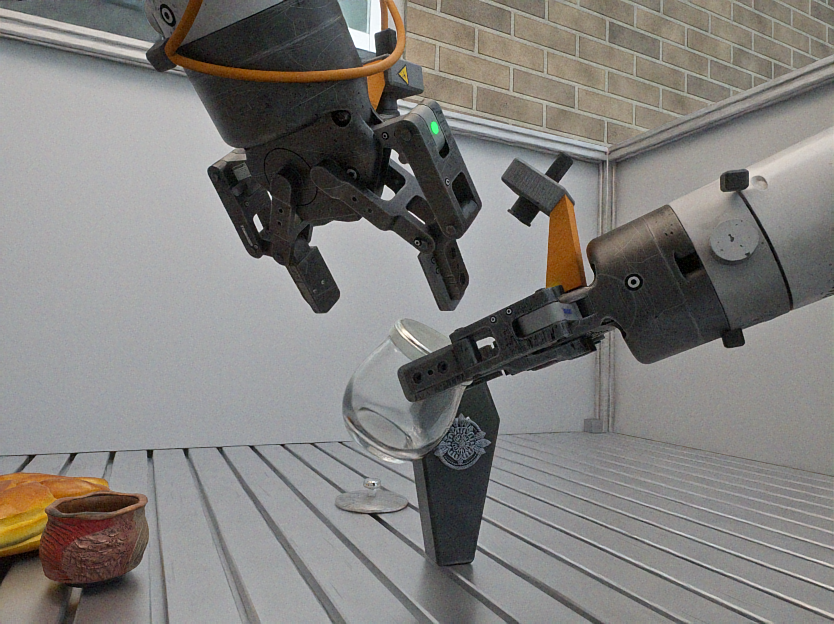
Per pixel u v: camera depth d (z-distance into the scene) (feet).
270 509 1.969
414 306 3.624
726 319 0.908
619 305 0.929
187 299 3.059
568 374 4.125
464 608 1.264
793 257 0.841
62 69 2.847
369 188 0.907
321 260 1.154
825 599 1.371
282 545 1.734
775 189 0.854
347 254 3.446
